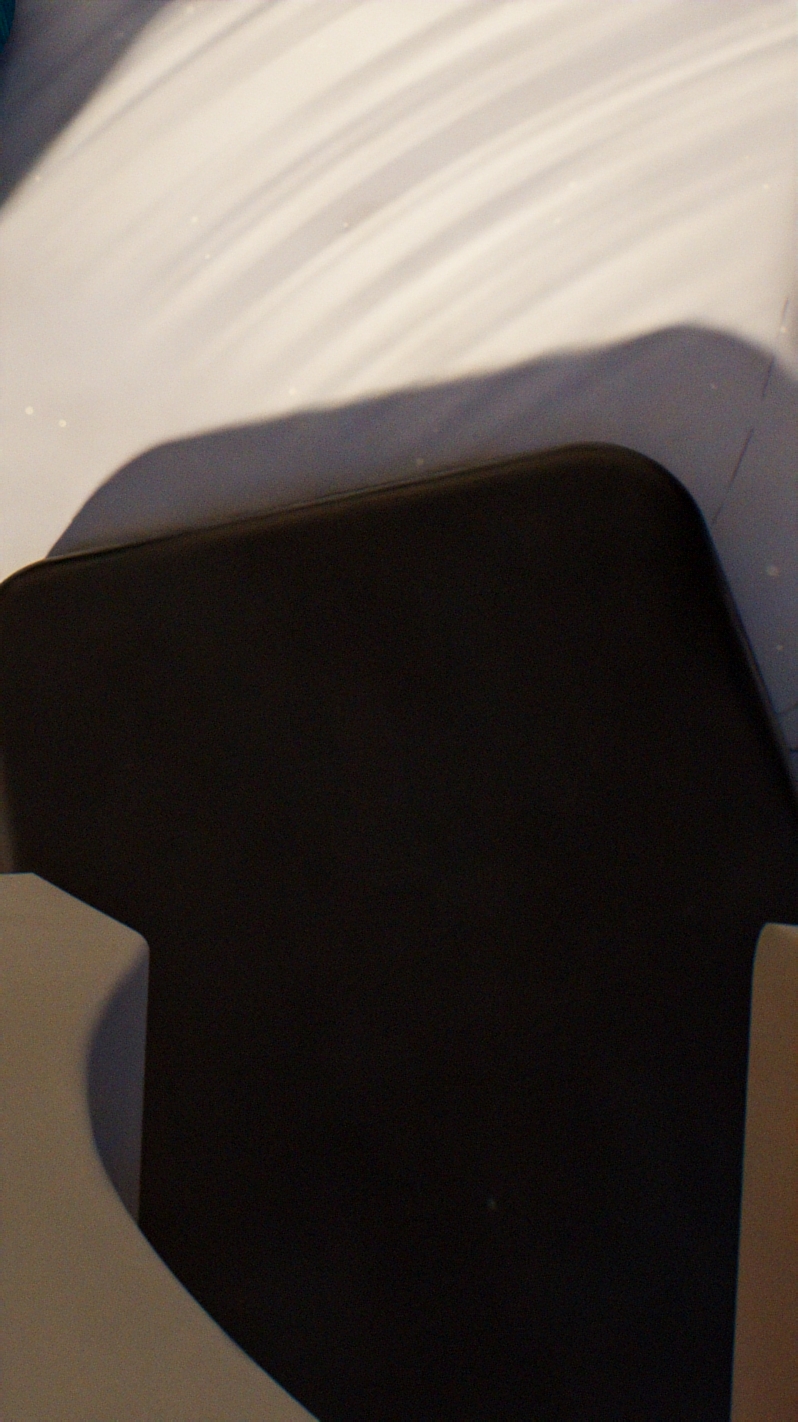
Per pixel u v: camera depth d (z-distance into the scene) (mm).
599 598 179
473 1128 161
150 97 229
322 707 180
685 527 180
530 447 199
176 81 229
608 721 174
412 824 173
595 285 206
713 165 209
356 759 177
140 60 232
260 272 215
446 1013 166
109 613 188
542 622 179
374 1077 164
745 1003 161
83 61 233
